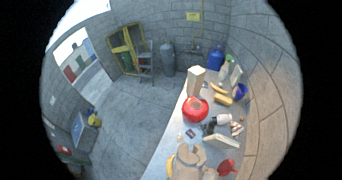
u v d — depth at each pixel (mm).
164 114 1376
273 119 108
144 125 1258
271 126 106
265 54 187
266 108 184
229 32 824
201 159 113
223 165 200
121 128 1215
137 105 1543
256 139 177
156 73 2177
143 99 1638
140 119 1337
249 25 254
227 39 976
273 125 94
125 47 1431
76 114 907
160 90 1752
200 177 71
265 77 218
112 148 919
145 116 1373
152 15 1090
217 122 354
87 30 655
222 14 648
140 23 1295
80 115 888
